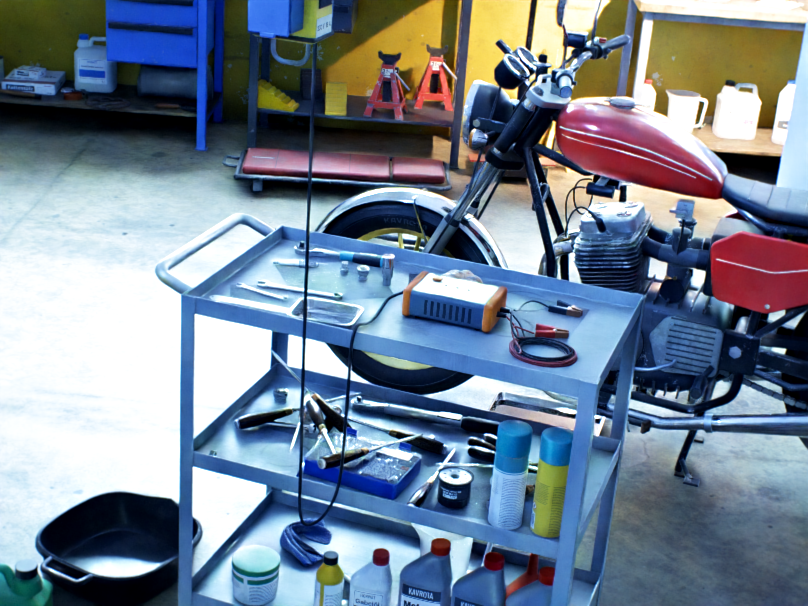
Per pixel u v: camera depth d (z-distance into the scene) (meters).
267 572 2.800
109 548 3.325
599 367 2.463
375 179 5.893
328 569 2.749
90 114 6.843
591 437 2.384
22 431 3.835
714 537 3.577
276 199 5.838
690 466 3.922
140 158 6.234
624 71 6.689
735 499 3.767
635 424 3.774
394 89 6.386
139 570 3.249
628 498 3.731
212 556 2.936
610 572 3.391
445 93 6.615
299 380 2.901
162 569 3.110
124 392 4.097
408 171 5.942
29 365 4.218
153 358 4.325
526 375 2.372
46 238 5.223
